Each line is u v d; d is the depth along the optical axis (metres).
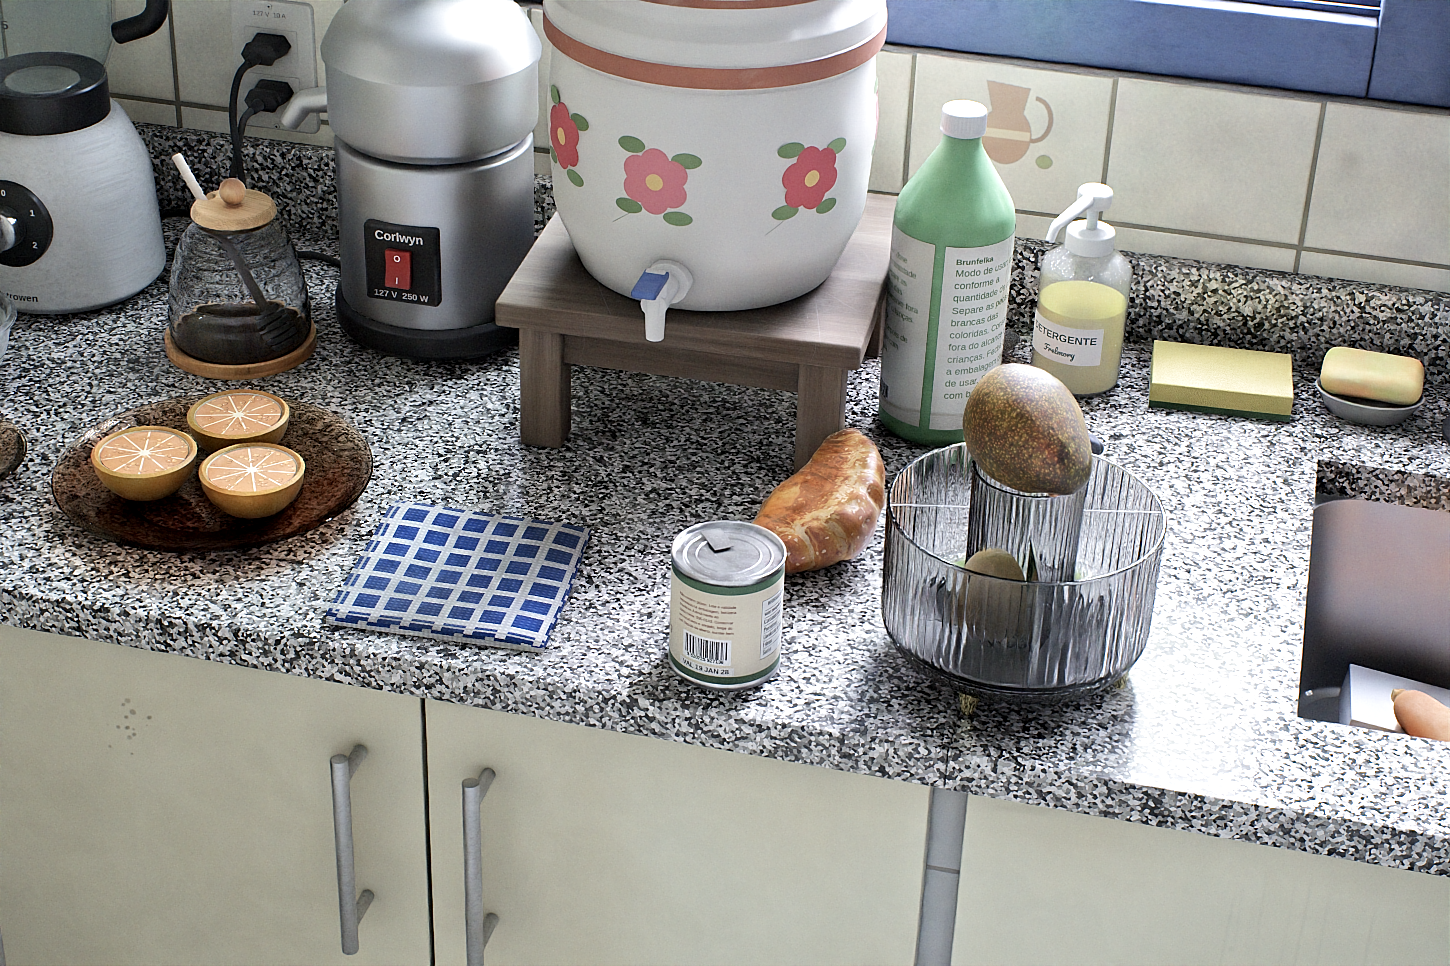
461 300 1.948
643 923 1.727
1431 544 1.909
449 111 1.861
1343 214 1.973
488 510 1.793
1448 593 1.924
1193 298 2.019
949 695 1.613
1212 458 1.892
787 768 1.630
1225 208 1.994
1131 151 1.990
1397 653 1.956
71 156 1.978
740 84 1.677
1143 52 1.963
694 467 1.855
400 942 1.792
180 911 1.830
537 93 1.937
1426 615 1.936
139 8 2.143
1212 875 1.590
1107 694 1.620
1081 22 1.963
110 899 1.842
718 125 1.696
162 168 2.194
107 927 1.857
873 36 1.732
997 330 1.857
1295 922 1.592
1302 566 1.763
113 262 2.022
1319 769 1.557
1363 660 1.965
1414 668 1.958
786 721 1.583
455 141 1.875
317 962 1.822
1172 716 1.601
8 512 1.770
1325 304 1.994
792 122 1.710
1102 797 1.549
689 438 1.893
